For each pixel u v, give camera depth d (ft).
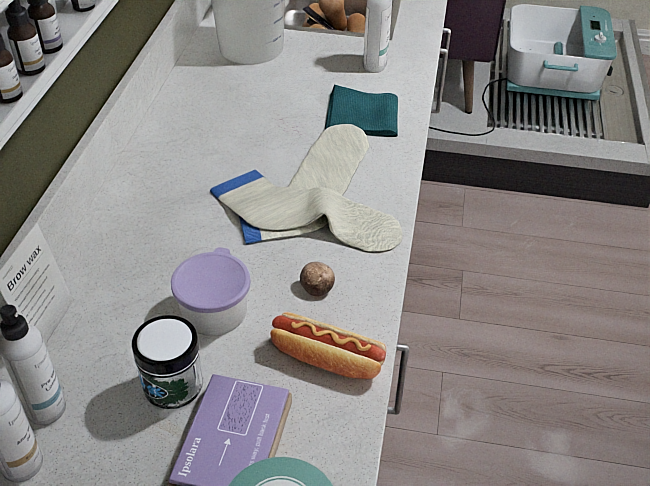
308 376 3.281
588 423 6.617
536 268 7.926
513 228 8.349
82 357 3.331
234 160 4.319
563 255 8.068
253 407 3.033
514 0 10.837
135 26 4.481
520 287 7.733
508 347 7.189
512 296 7.645
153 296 3.588
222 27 5.372
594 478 6.249
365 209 4.006
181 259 3.762
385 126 4.505
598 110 9.162
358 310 3.549
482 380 6.918
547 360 7.089
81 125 3.967
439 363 7.043
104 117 4.081
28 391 2.931
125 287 3.625
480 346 7.191
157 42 4.654
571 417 6.657
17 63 3.119
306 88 4.847
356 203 4.038
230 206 3.986
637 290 7.732
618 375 6.983
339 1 5.905
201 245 3.833
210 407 3.030
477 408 6.706
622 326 7.394
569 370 7.013
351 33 5.335
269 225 3.869
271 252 3.807
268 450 2.902
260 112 4.653
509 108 8.920
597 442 6.486
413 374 6.951
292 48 5.188
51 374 2.968
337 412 3.156
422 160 4.349
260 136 4.482
